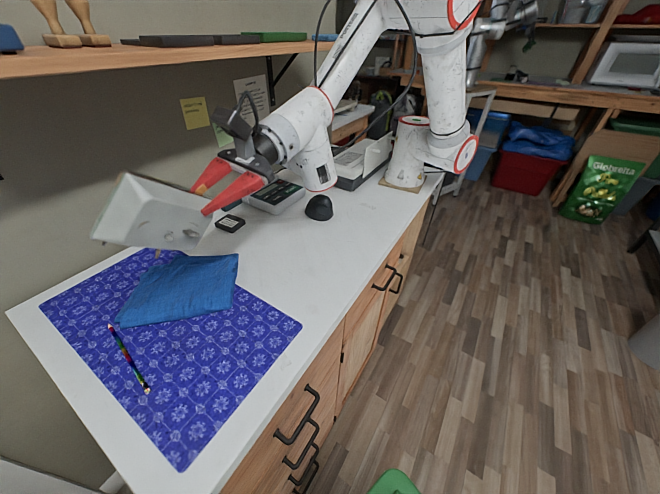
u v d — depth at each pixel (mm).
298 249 709
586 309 1677
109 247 682
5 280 541
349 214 846
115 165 629
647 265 2003
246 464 425
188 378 442
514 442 1131
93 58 359
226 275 589
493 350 1454
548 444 1127
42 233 563
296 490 852
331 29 1090
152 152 687
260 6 793
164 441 375
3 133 471
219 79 767
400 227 794
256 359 469
